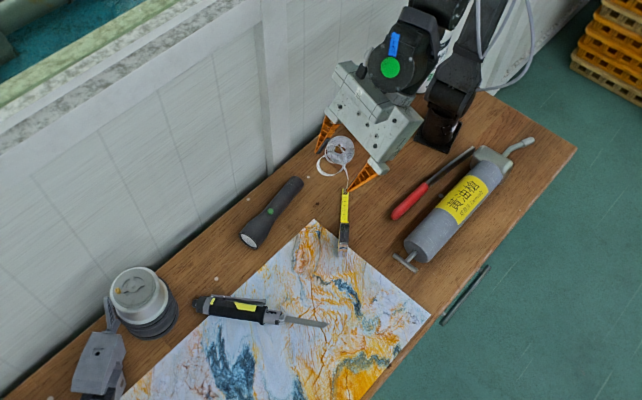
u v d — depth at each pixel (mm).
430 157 1100
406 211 1030
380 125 704
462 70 970
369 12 1074
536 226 1943
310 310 918
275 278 948
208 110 868
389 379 1645
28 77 639
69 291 879
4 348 841
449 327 1736
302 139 1192
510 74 2285
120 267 950
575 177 2062
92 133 707
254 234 948
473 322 1746
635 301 1797
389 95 679
